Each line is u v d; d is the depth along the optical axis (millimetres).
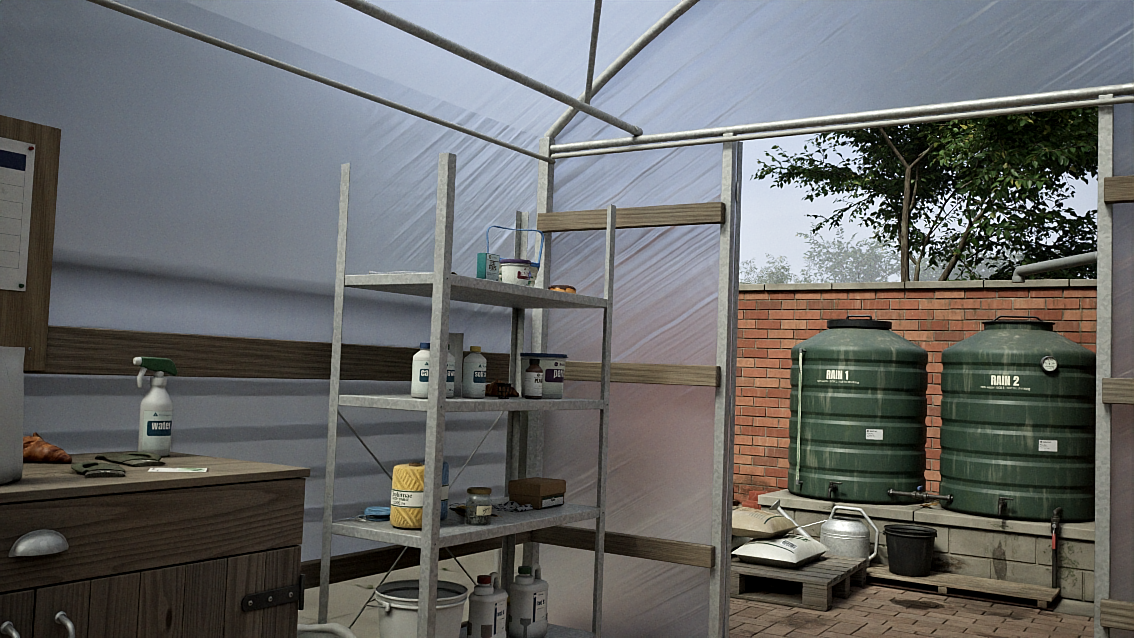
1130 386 2956
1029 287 7722
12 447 1778
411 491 2924
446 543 2855
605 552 3862
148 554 1902
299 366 3021
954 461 5807
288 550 2189
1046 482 5496
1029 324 5780
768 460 8743
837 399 6088
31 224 2324
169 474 2015
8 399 1774
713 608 3650
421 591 2800
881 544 5871
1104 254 3051
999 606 5105
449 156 2859
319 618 3001
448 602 2952
